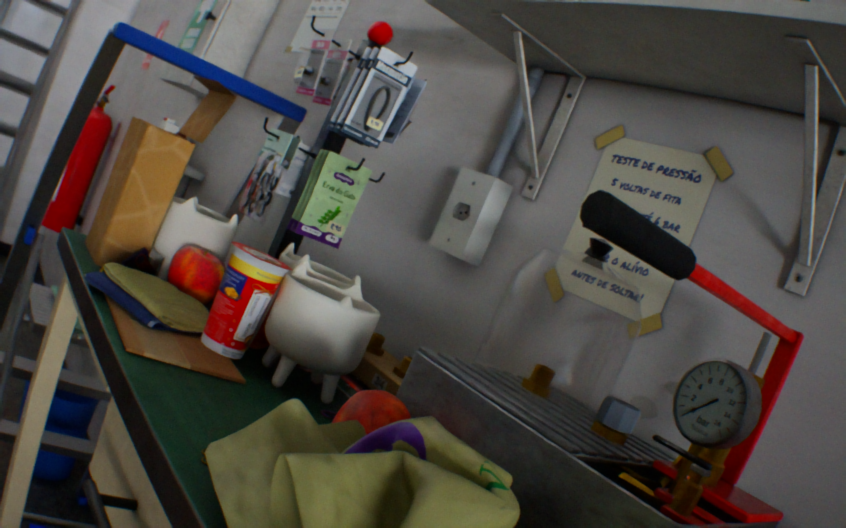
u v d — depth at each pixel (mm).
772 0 502
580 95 921
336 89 1079
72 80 3579
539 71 973
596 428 570
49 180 1262
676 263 397
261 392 680
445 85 1158
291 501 390
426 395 596
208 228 911
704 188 736
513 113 978
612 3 642
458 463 392
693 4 565
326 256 1271
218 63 1833
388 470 404
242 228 1578
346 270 1209
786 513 558
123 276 736
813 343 592
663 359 715
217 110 914
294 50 1673
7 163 3251
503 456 514
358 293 800
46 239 3606
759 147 695
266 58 1802
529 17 790
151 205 871
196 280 840
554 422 548
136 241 872
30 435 948
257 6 1845
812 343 593
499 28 882
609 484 439
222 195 1729
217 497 429
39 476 1790
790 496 561
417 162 1150
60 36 3352
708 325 687
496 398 543
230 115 1866
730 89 703
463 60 1142
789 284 623
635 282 771
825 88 560
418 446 415
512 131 977
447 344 971
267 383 717
